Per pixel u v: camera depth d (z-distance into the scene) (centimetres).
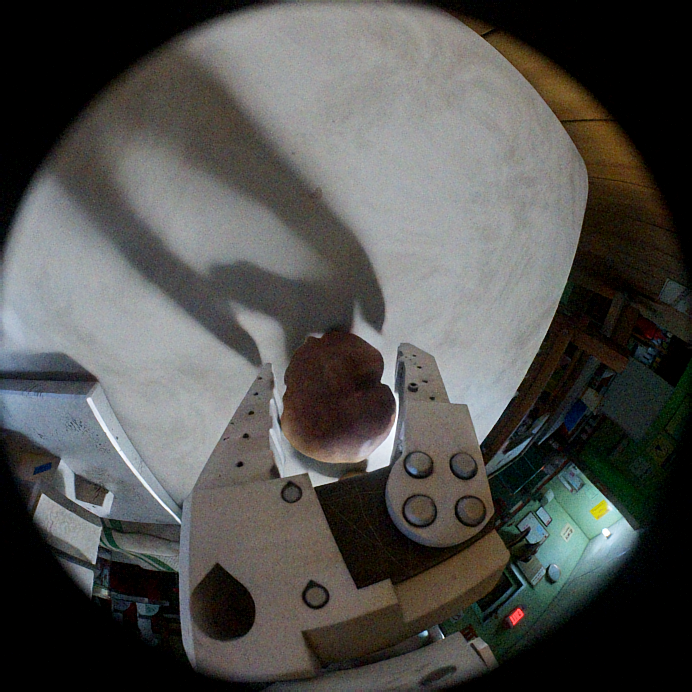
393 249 9.5
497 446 42.1
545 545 193.3
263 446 5.6
